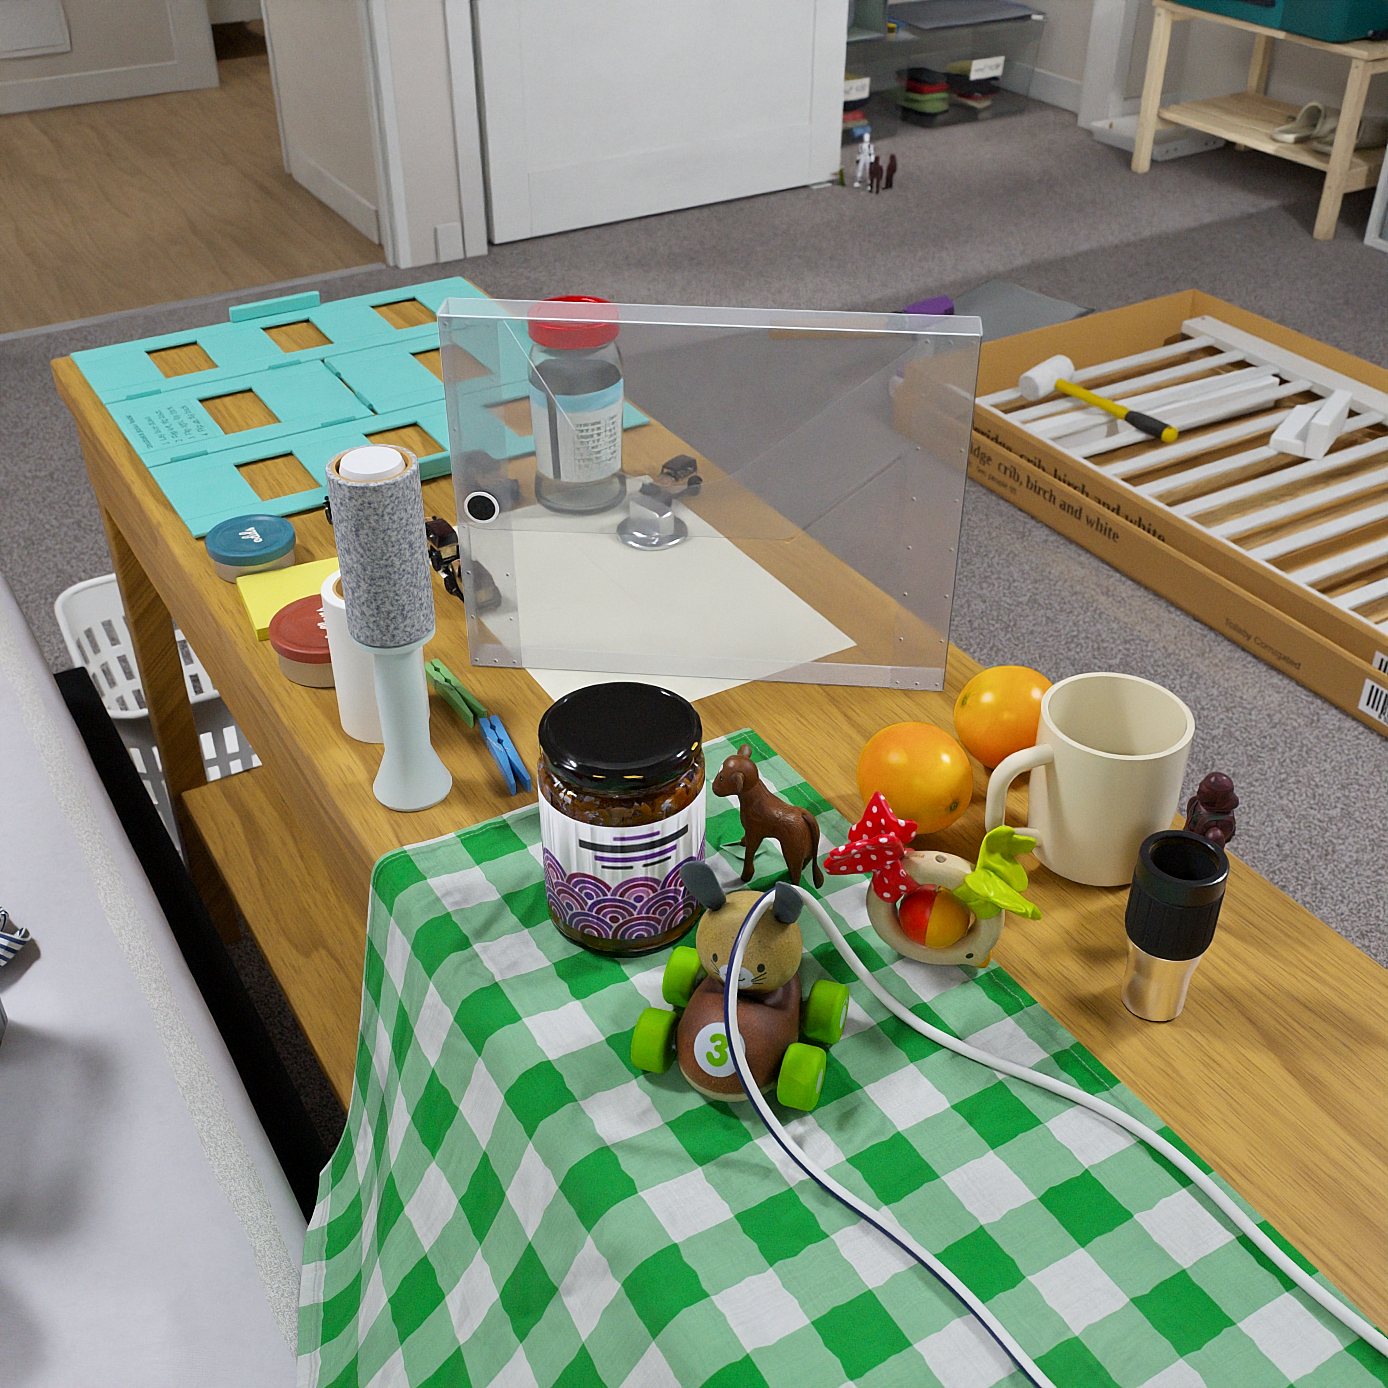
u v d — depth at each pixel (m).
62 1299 0.858
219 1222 0.898
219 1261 0.877
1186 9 4.100
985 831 0.933
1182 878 0.793
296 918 1.598
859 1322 0.669
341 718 1.012
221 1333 0.841
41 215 4.120
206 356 1.509
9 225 4.056
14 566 2.645
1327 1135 0.750
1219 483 2.837
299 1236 0.909
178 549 1.207
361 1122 0.935
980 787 0.968
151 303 3.615
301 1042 1.780
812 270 3.788
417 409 1.397
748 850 0.880
